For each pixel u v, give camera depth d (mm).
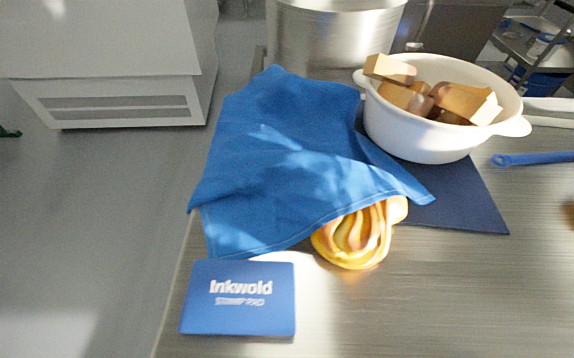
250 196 333
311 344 233
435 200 333
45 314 1034
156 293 1089
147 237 1257
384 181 291
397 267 280
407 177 346
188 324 228
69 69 1361
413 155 349
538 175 368
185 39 1273
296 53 605
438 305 255
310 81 414
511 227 313
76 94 1519
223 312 235
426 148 330
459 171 367
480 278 273
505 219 320
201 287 249
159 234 1268
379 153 370
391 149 363
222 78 2255
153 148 1669
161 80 1477
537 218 321
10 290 1092
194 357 226
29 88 1474
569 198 342
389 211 278
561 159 378
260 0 3693
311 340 235
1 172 1525
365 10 513
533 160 374
